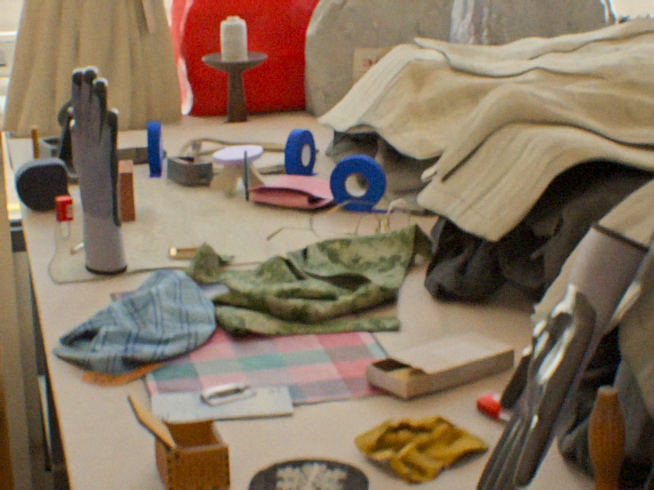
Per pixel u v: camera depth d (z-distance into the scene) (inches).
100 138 72.41
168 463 50.72
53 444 112.47
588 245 48.10
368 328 65.86
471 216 68.17
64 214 79.73
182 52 114.31
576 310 47.50
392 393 59.05
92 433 56.25
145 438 55.70
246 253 77.22
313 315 66.33
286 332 65.62
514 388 50.77
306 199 83.83
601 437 41.96
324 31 108.96
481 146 71.34
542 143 67.28
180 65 115.58
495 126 70.91
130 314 66.02
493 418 56.59
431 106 86.11
